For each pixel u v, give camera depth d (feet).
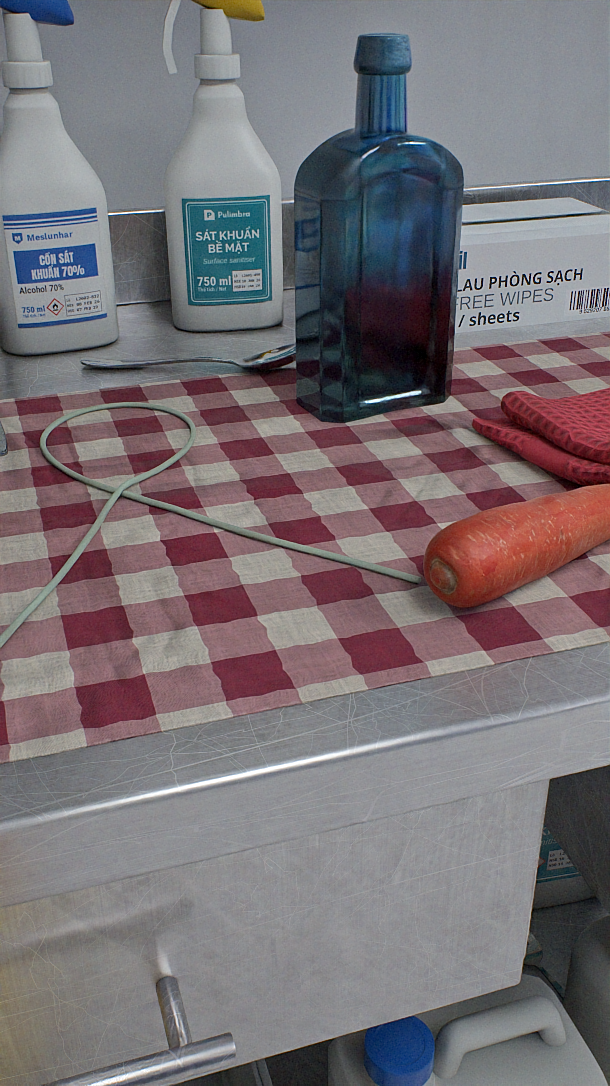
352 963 1.565
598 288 2.859
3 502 1.922
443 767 1.375
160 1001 1.427
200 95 2.575
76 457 2.096
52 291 2.578
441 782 1.387
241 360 2.562
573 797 1.930
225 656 1.491
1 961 1.349
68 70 2.932
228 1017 1.536
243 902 1.434
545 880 3.841
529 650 1.498
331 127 3.224
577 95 3.416
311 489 1.958
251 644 1.516
